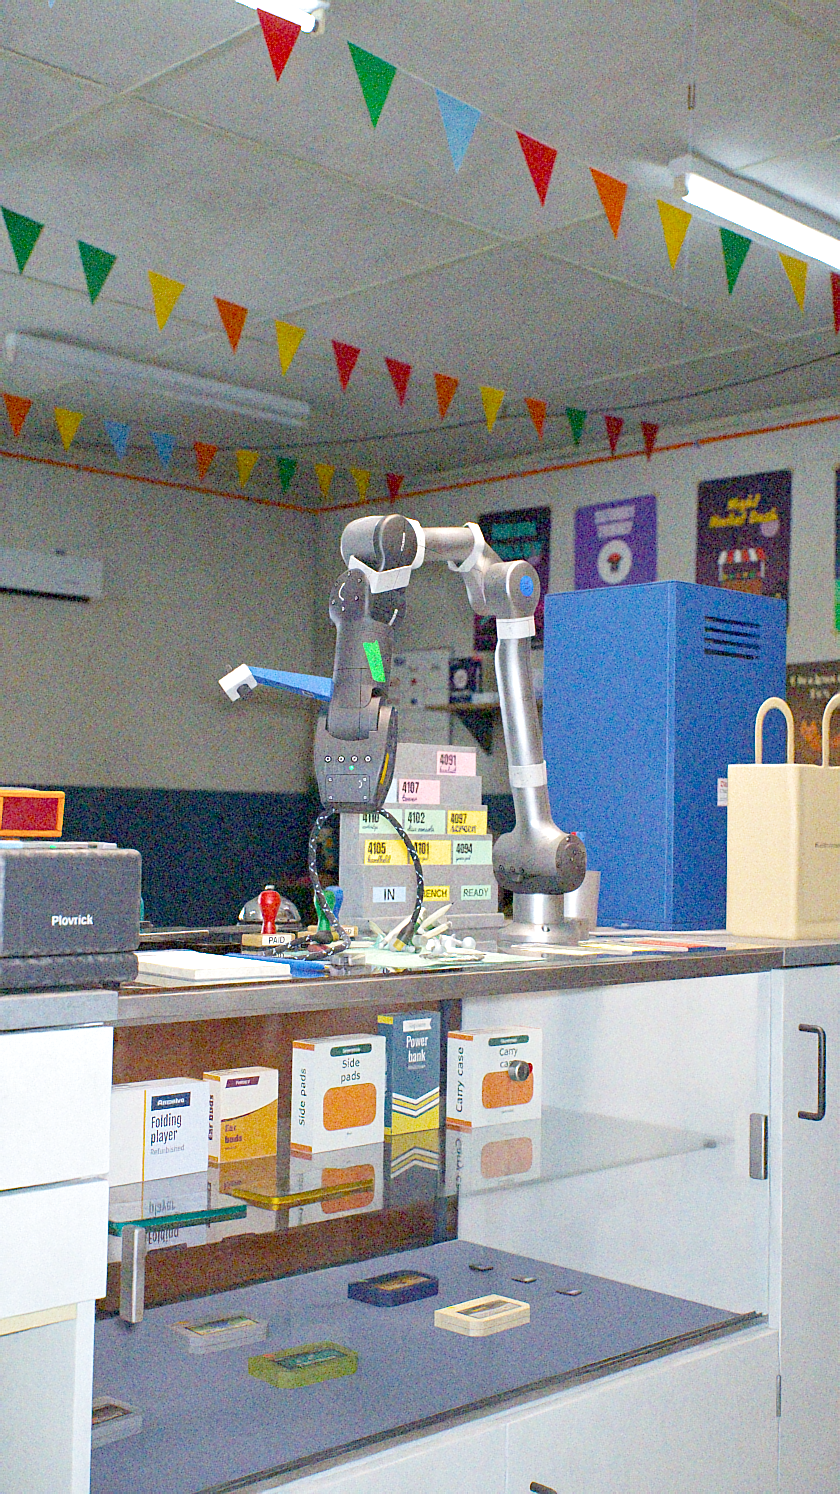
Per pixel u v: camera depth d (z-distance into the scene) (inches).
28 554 267.02
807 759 234.98
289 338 186.27
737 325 201.33
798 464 238.83
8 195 164.05
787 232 162.58
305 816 310.24
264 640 304.51
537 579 83.77
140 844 284.73
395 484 277.57
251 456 252.84
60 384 234.84
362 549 76.67
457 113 130.65
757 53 130.97
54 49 132.55
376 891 88.86
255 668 75.20
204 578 295.47
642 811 95.73
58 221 170.98
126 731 283.34
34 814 67.59
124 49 132.32
